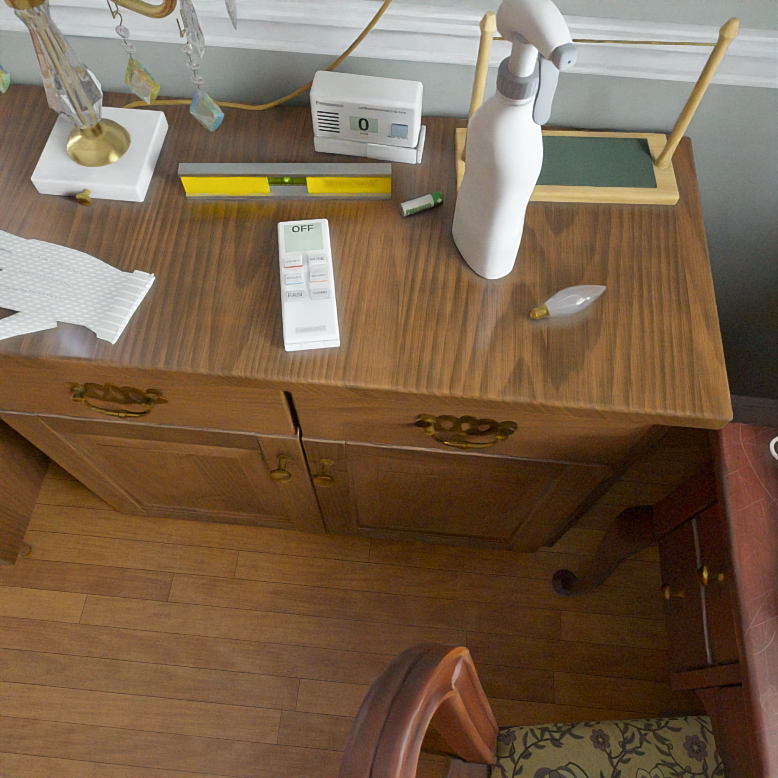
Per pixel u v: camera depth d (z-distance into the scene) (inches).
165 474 41.38
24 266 27.45
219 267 27.93
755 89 30.23
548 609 52.28
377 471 37.35
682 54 28.55
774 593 23.86
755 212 37.05
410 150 29.99
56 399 31.95
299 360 26.01
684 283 27.92
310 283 26.64
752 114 31.42
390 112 28.28
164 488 44.17
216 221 29.02
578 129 31.84
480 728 20.31
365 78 28.50
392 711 13.64
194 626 51.33
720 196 36.23
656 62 29.11
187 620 51.52
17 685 49.31
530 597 52.67
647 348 26.49
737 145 33.10
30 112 31.79
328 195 29.47
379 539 54.54
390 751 13.23
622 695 49.62
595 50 28.79
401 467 36.71
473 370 25.93
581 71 29.78
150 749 47.59
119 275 27.41
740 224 38.00
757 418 58.29
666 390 25.67
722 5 26.98
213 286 27.50
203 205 29.41
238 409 31.02
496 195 23.70
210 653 50.49
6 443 47.27
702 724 33.03
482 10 28.00
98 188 28.82
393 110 28.16
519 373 25.90
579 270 28.14
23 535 50.46
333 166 28.44
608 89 30.93
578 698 49.48
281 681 49.69
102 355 25.98
